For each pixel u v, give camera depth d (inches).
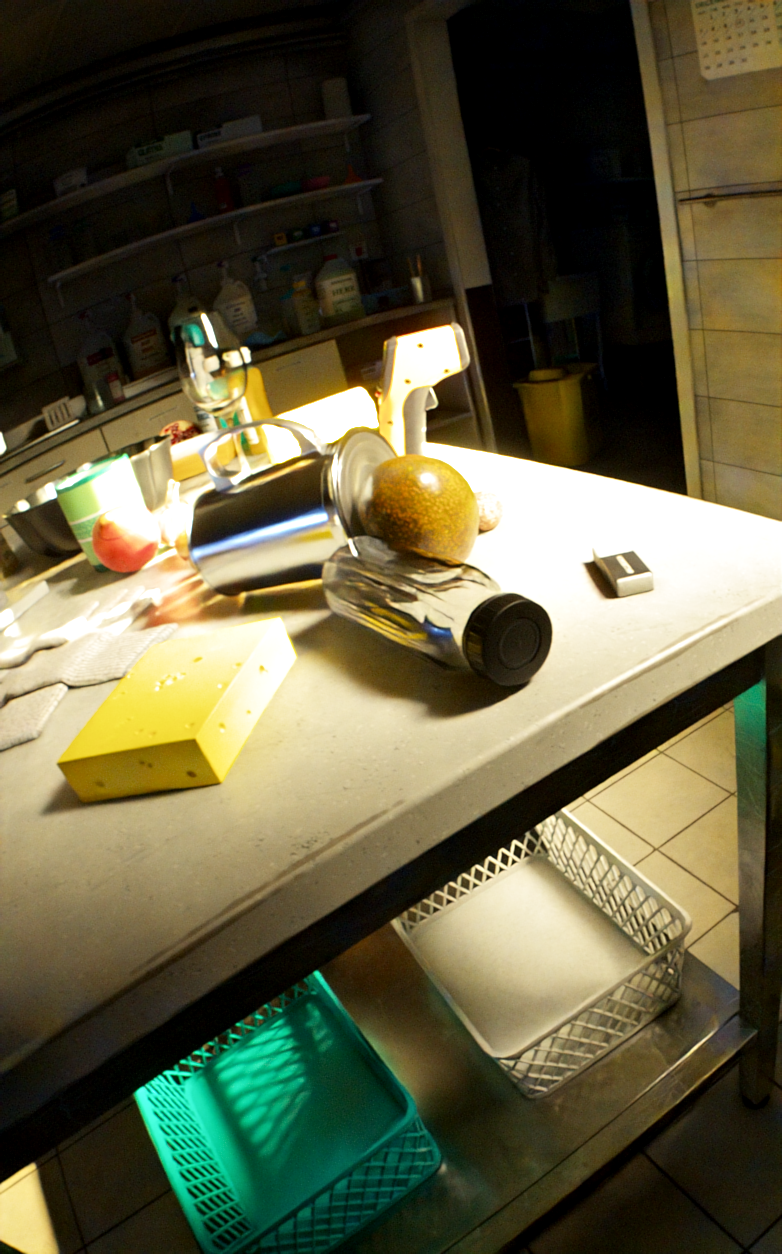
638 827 56.23
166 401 78.02
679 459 124.51
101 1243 34.14
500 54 119.33
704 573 17.12
